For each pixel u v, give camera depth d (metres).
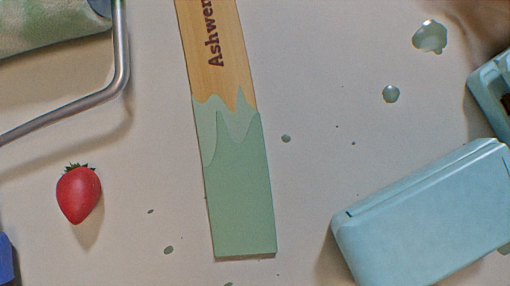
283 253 0.179
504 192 0.106
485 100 0.114
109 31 0.171
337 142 0.155
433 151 0.140
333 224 0.153
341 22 0.136
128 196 0.195
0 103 0.203
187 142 0.177
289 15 0.143
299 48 0.147
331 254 0.171
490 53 0.113
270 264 0.182
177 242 0.194
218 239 0.182
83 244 0.212
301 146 0.161
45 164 0.205
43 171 0.207
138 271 0.206
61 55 0.183
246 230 0.177
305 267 0.177
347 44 0.139
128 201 0.196
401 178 0.149
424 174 0.130
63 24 0.142
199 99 0.165
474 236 0.116
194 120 0.173
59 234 0.215
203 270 0.194
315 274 0.176
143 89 0.176
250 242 0.178
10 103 0.201
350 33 0.136
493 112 0.114
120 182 0.194
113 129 0.187
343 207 0.163
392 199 0.126
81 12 0.135
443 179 0.115
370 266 0.134
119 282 0.212
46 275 0.227
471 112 0.127
